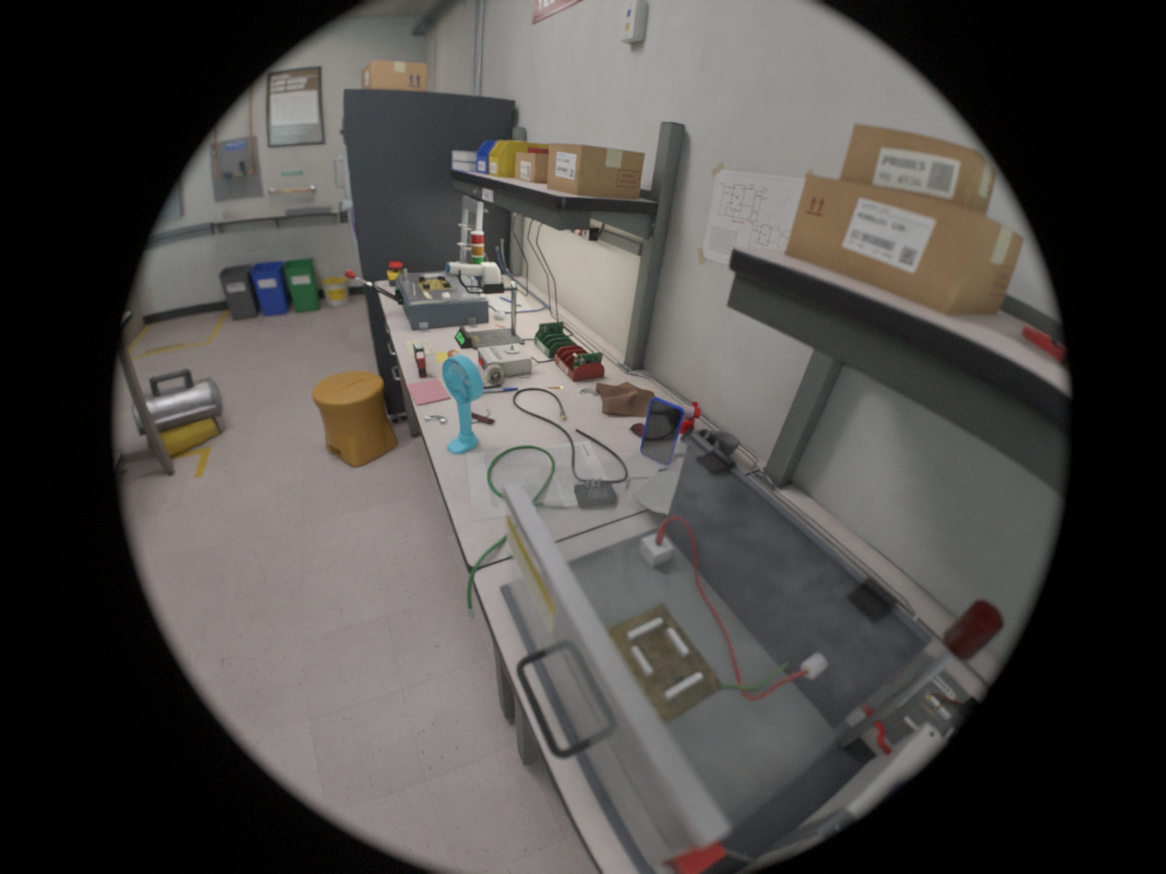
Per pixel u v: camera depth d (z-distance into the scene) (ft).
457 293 5.147
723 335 3.567
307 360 10.092
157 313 11.318
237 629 4.383
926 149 1.290
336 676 4.191
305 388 8.993
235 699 3.696
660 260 3.998
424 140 5.828
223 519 5.702
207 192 10.494
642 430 3.507
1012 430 1.074
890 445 2.486
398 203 6.135
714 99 3.076
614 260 4.796
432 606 5.094
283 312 12.429
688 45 3.138
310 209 12.074
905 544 2.487
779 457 3.058
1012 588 1.904
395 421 8.253
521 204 3.976
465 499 2.706
